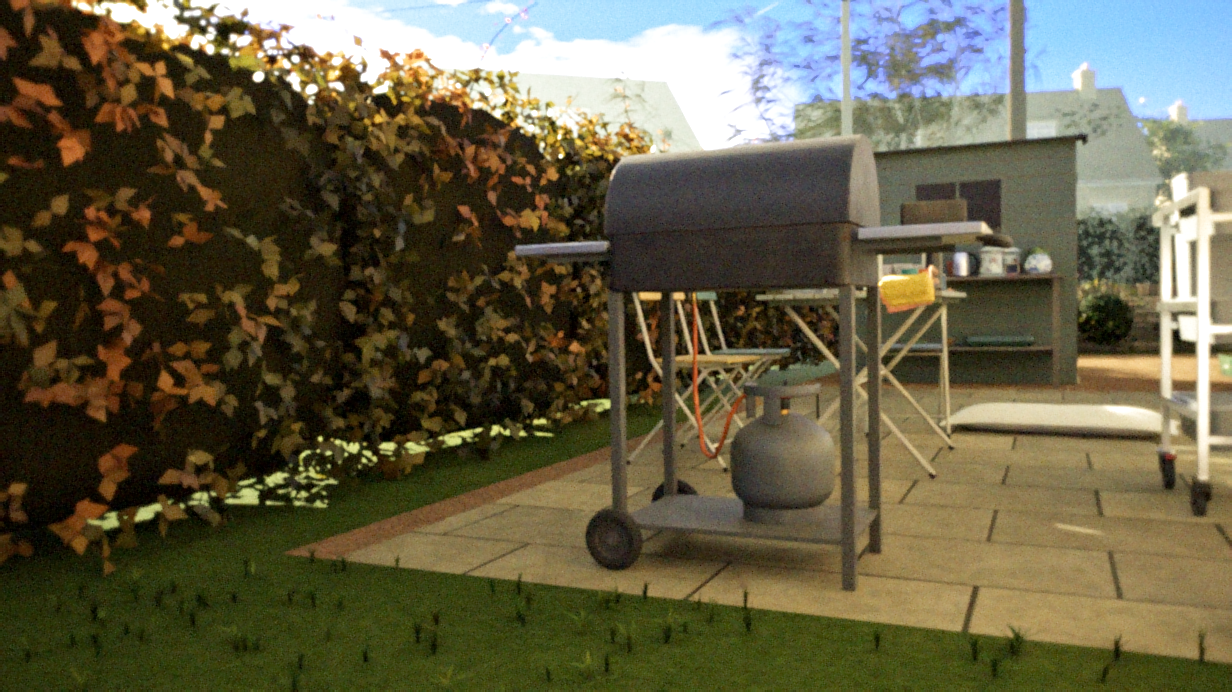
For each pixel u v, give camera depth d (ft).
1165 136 129.859
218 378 10.312
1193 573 7.709
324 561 8.623
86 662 6.194
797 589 7.484
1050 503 10.494
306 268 11.605
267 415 10.545
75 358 8.769
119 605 7.417
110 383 9.094
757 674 5.767
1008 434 16.003
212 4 9.853
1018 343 24.611
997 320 26.078
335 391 11.665
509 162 15.236
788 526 7.904
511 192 15.865
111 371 8.721
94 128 8.957
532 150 16.883
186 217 9.366
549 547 8.974
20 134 8.353
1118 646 5.863
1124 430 15.049
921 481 11.932
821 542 7.480
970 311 26.356
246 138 10.661
